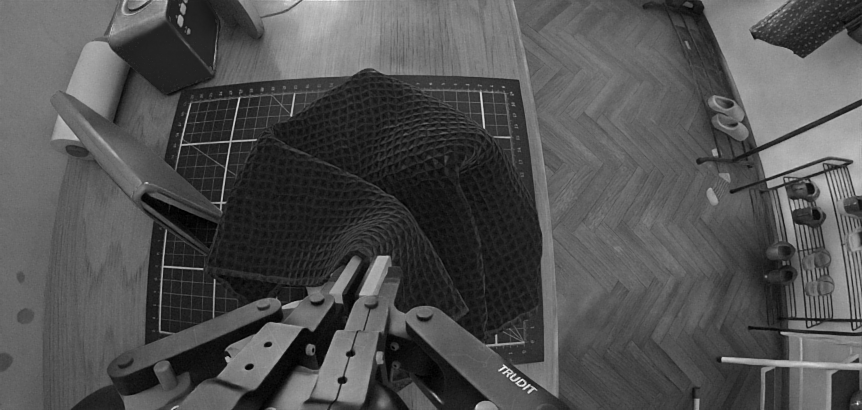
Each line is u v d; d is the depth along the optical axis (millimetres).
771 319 1098
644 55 1399
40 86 196
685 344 1065
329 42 257
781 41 857
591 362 1043
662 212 1195
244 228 188
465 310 186
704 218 1201
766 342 1070
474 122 205
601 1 1475
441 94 246
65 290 194
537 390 65
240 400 54
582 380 1026
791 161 1080
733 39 1333
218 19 254
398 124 210
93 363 182
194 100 237
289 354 75
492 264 208
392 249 161
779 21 763
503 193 205
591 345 1058
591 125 1270
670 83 1369
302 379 71
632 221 1178
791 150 1075
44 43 191
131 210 215
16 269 177
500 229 208
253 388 60
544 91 1296
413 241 176
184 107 235
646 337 1070
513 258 207
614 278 1121
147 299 197
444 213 187
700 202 1219
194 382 83
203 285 203
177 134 229
